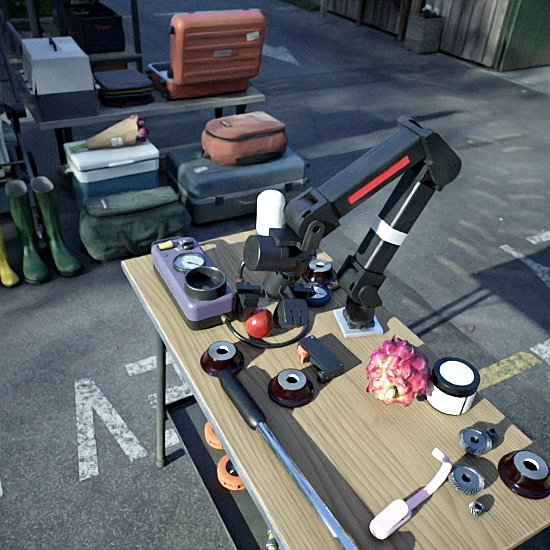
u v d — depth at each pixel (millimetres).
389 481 851
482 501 831
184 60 2879
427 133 887
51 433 1811
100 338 2188
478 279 2645
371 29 7063
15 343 2142
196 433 1546
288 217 934
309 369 1037
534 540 1592
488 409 979
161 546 1526
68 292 2414
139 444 1792
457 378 945
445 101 4826
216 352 1018
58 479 1677
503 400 2024
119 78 3092
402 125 936
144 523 1577
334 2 7610
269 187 2962
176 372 2059
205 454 1492
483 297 2531
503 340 2295
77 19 4096
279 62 5588
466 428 917
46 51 2751
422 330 2322
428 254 2804
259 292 1021
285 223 967
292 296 971
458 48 5987
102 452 1762
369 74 5394
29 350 2115
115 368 2060
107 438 1806
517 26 5426
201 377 1008
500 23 5464
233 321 1139
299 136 4006
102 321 2270
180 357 1047
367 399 984
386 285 2570
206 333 1105
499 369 2153
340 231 2945
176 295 1121
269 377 1016
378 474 860
